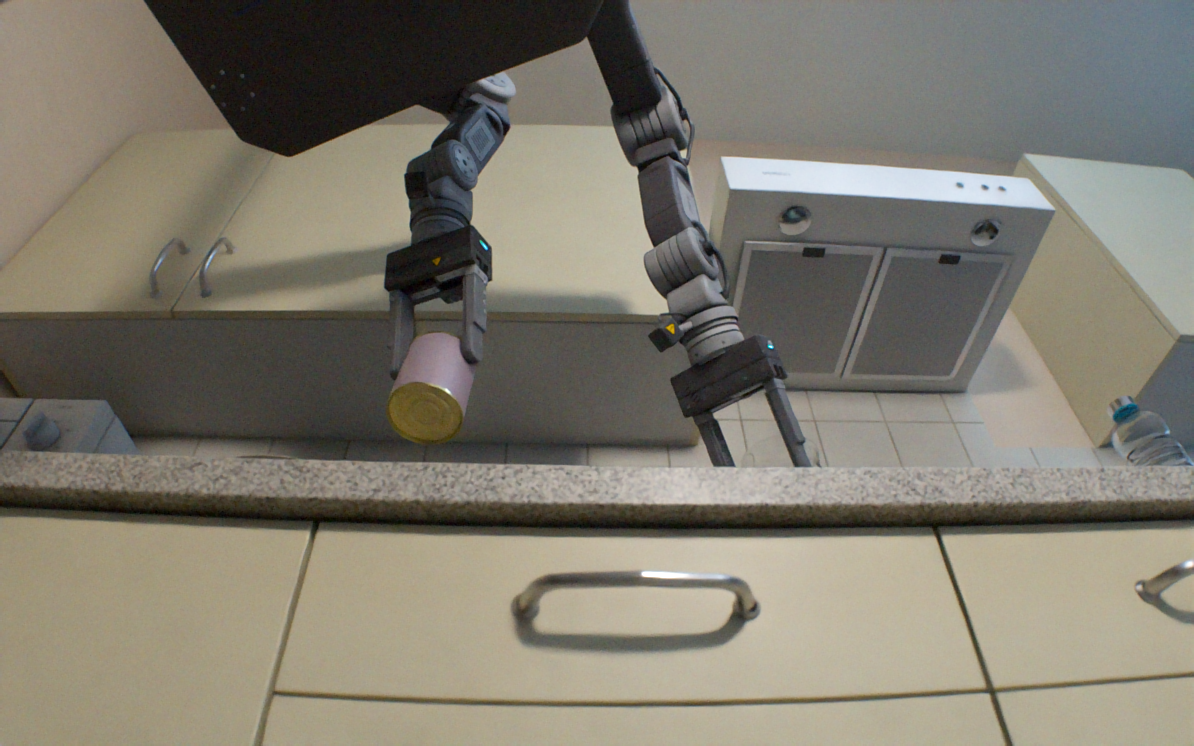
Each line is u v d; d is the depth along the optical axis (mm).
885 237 1232
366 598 515
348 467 569
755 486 567
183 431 1357
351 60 704
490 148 938
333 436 1367
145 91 1689
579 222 1348
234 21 670
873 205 1187
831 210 1195
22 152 1284
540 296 1187
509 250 1278
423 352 704
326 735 443
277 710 452
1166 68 2085
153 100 1728
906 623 509
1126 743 442
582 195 1419
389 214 1357
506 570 536
